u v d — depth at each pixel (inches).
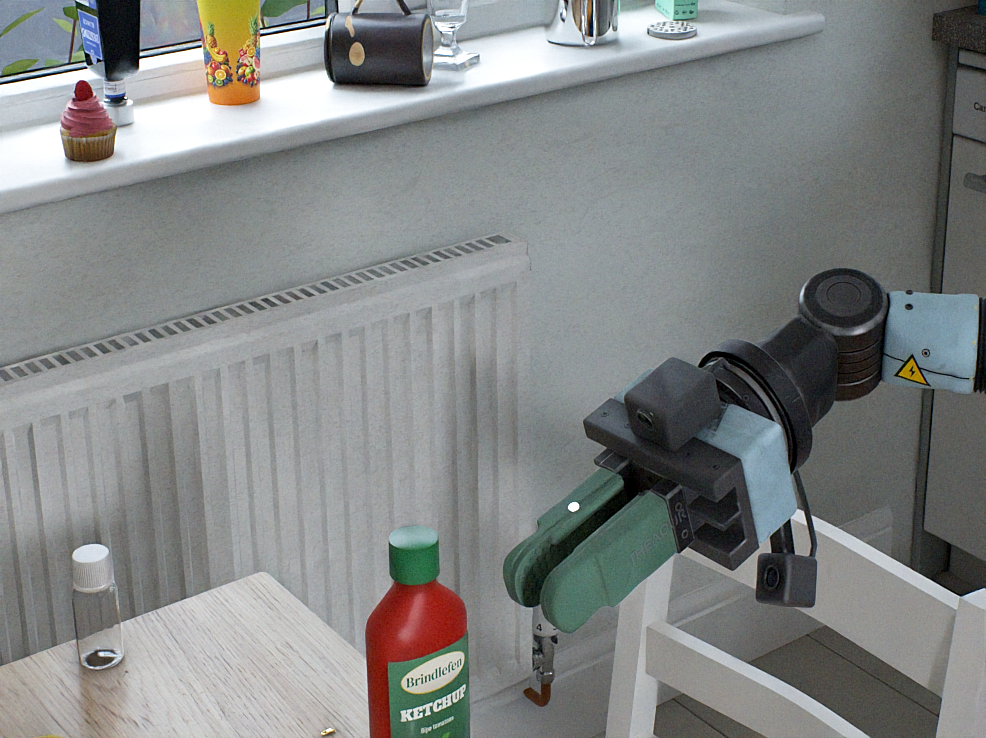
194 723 52.86
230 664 55.74
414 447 87.61
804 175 103.75
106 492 78.16
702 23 97.66
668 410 32.57
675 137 96.78
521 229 92.07
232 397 80.75
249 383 80.78
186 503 80.80
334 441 84.89
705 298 101.62
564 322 95.64
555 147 91.92
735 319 103.59
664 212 97.83
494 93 86.88
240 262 82.51
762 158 101.27
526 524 93.59
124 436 77.63
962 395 112.47
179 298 81.10
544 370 95.73
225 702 53.83
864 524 115.69
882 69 105.29
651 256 98.16
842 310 35.12
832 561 55.48
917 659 53.11
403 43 84.85
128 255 78.94
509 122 89.68
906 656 53.49
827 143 104.18
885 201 108.74
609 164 94.46
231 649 56.52
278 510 83.76
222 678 55.03
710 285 101.57
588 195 94.18
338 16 86.10
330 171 84.10
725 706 59.95
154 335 79.44
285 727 52.59
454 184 88.69
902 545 119.52
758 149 100.88
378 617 47.07
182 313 81.41
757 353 34.04
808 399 34.44
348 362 83.79
